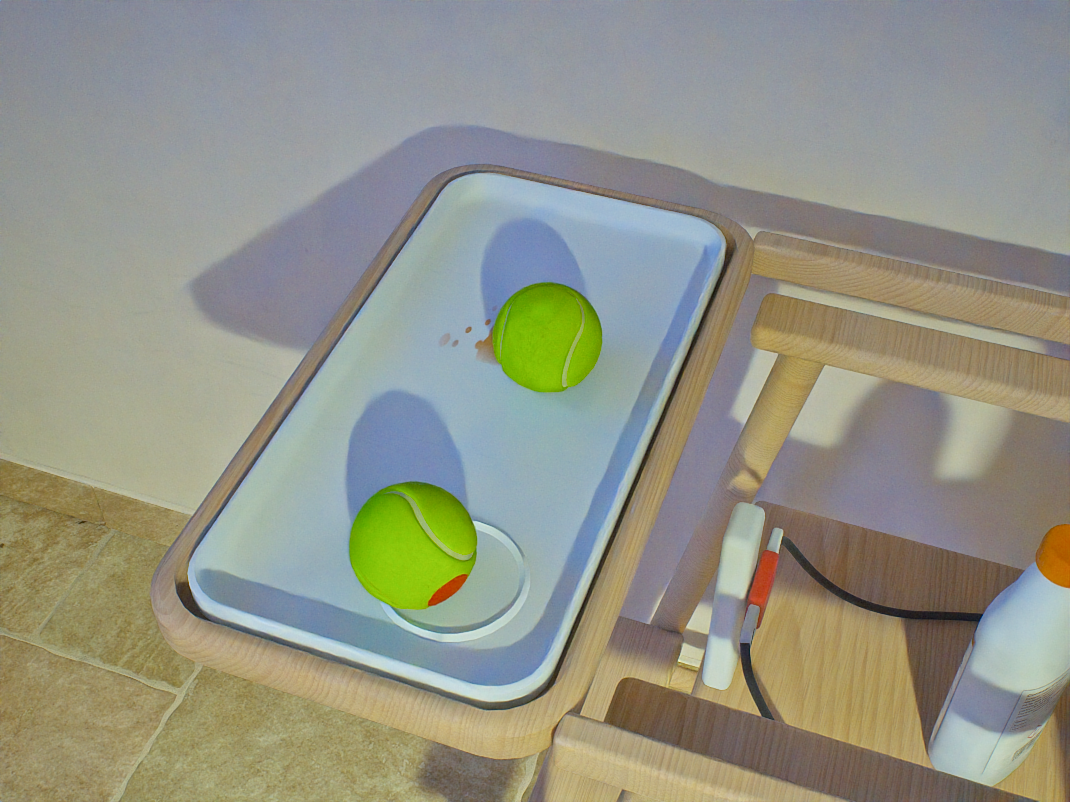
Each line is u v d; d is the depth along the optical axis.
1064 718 0.908
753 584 0.844
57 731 1.541
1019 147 0.954
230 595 0.730
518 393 0.837
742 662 0.830
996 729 0.812
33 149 1.318
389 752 1.521
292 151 1.200
